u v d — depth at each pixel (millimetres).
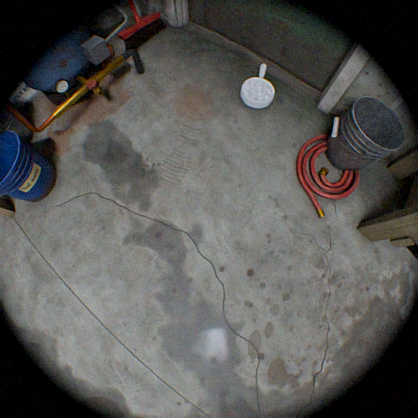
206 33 1026
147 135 866
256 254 747
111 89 932
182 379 643
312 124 884
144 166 831
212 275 729
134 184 812
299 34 750
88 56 691
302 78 921
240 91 896
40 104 923
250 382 640
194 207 790
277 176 821
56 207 789
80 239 759
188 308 702
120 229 768
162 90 927
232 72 955
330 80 831
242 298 710
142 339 675
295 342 672
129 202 794
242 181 816
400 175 800
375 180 820
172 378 644
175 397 627
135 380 640
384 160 845
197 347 670
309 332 680
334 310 696
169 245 754
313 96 918
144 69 963
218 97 915
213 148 851
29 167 654
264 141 860
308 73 878
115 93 926
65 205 791
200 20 999
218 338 678
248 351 666
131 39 931
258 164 834
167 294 713
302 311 698
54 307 696
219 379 644
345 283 719
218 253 748
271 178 819
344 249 750
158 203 793
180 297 711
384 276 723
